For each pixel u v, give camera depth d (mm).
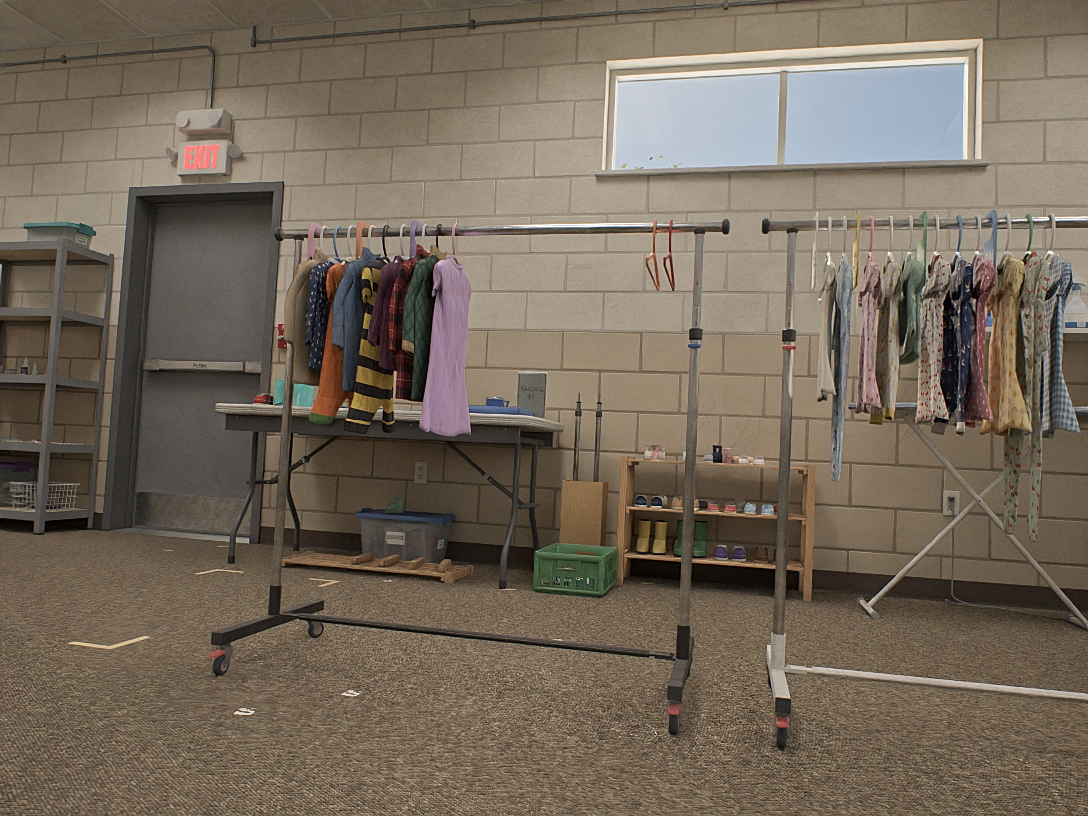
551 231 2093
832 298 1875
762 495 3929
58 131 5057
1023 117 3762
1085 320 3528
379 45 4568
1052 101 3737
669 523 4021
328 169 4592
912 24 3904
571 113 4277
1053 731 1862
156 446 4917
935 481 3752
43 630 2330
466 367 4324
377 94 4551
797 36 4029
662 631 2766
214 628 2473
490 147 4372
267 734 1603
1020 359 1865
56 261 4503
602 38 4264
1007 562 3660
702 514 3987
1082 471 3612
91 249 4935
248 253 4854
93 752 1462
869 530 3805
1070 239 3683
